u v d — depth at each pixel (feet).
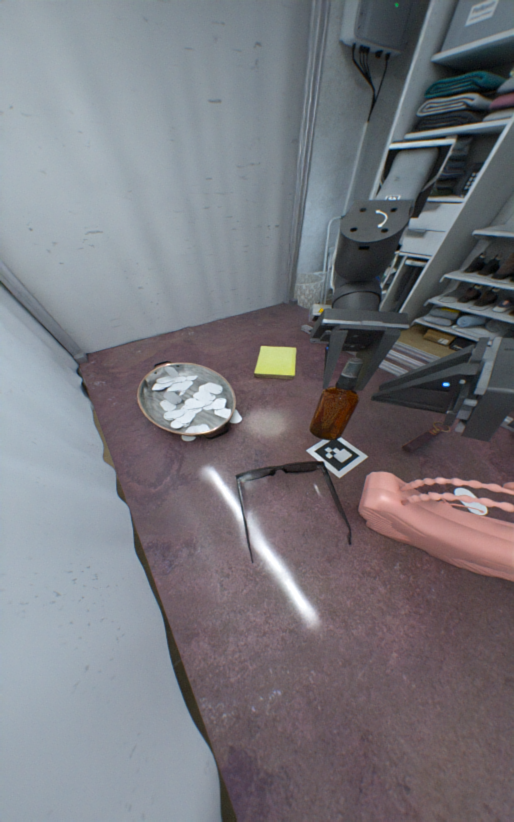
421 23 4.543
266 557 1.056
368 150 5.784
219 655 0.839
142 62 1.359
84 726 0.456
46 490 0.746
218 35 1.433
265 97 1.742
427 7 4.406
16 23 1.120
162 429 1.636
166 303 2.472
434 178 1.190
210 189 1.975
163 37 1.343
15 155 1.381
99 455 1.450
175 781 0.558
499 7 3.214
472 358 0.612
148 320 2.527
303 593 0.960
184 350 2.425
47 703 0.418
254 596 0.957
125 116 1.476
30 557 0.583
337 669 0.807
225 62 1.519
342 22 3.929
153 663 0.739
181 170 1.787
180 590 0.978
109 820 0.411
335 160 5.535
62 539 0.710
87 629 0.588
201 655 0.840
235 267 2.594
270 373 1.996
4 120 1.284
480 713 0.733
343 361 2.196
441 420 1.627
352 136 5.353
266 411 1.738
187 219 2.029
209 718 0.740
